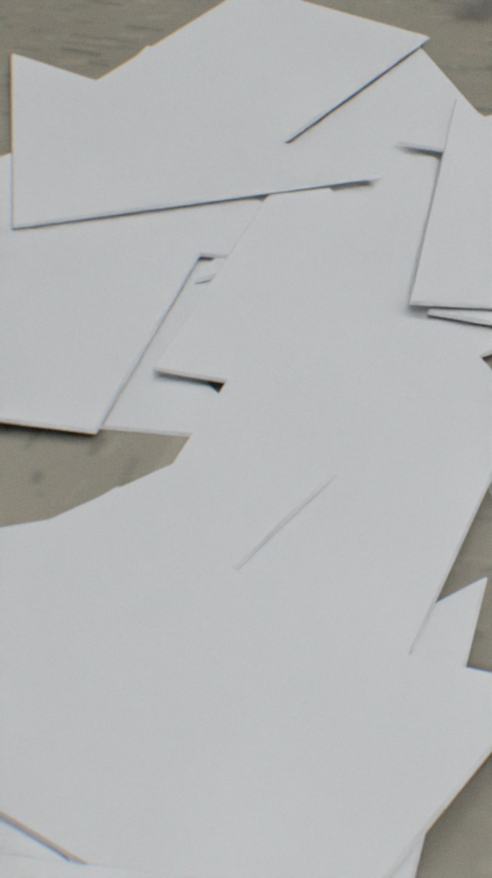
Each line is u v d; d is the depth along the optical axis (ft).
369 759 1.139
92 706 1.180
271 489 1.328
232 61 1.821
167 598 1.249
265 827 1.103
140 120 1.737
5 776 1.140
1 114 1.780
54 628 1.233
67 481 1.372
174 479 1.346
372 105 1.762
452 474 1.340
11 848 1.105
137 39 1.886
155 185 1.645
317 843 1.093
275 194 1.635
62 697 1.187
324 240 1.581
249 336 1.480
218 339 1.477
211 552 1.281
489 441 1.366
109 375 1.448
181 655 1.210
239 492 1.327
